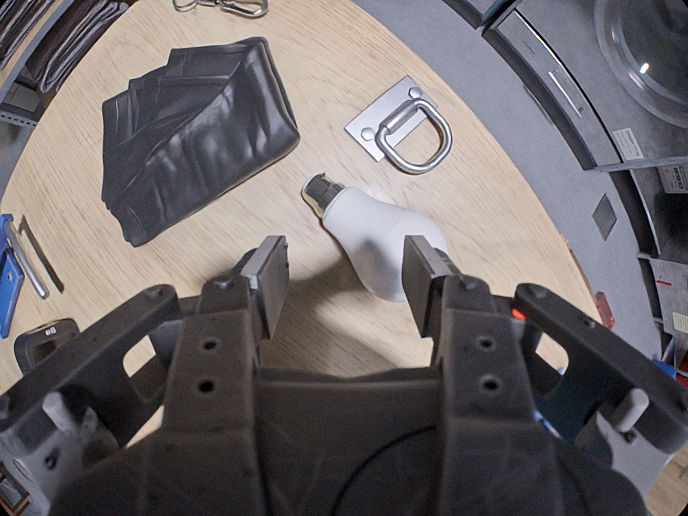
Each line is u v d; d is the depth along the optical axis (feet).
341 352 0.719
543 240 0.734
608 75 2.077
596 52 1.985
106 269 0.641
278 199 0.664
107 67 0.565
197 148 0.566
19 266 0.593
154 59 0.583
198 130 0.562
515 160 3.650
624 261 4.087
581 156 3.585
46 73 1.901
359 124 0.647
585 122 2.974
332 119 0.651
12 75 1.302
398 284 0.523
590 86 2.454
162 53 0.583
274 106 0.555
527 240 0.729
